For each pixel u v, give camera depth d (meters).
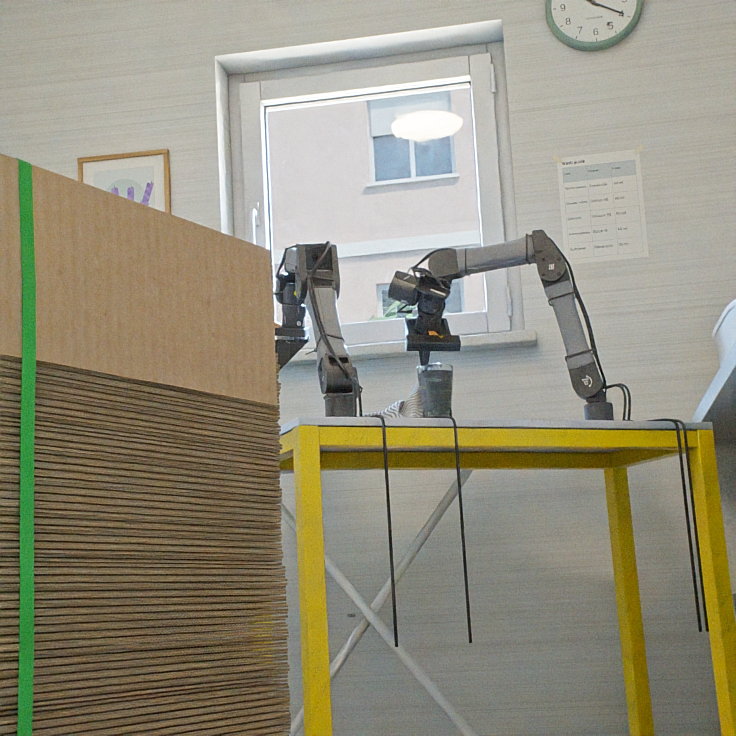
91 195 1.076
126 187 3.573
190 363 1.144
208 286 1.183
